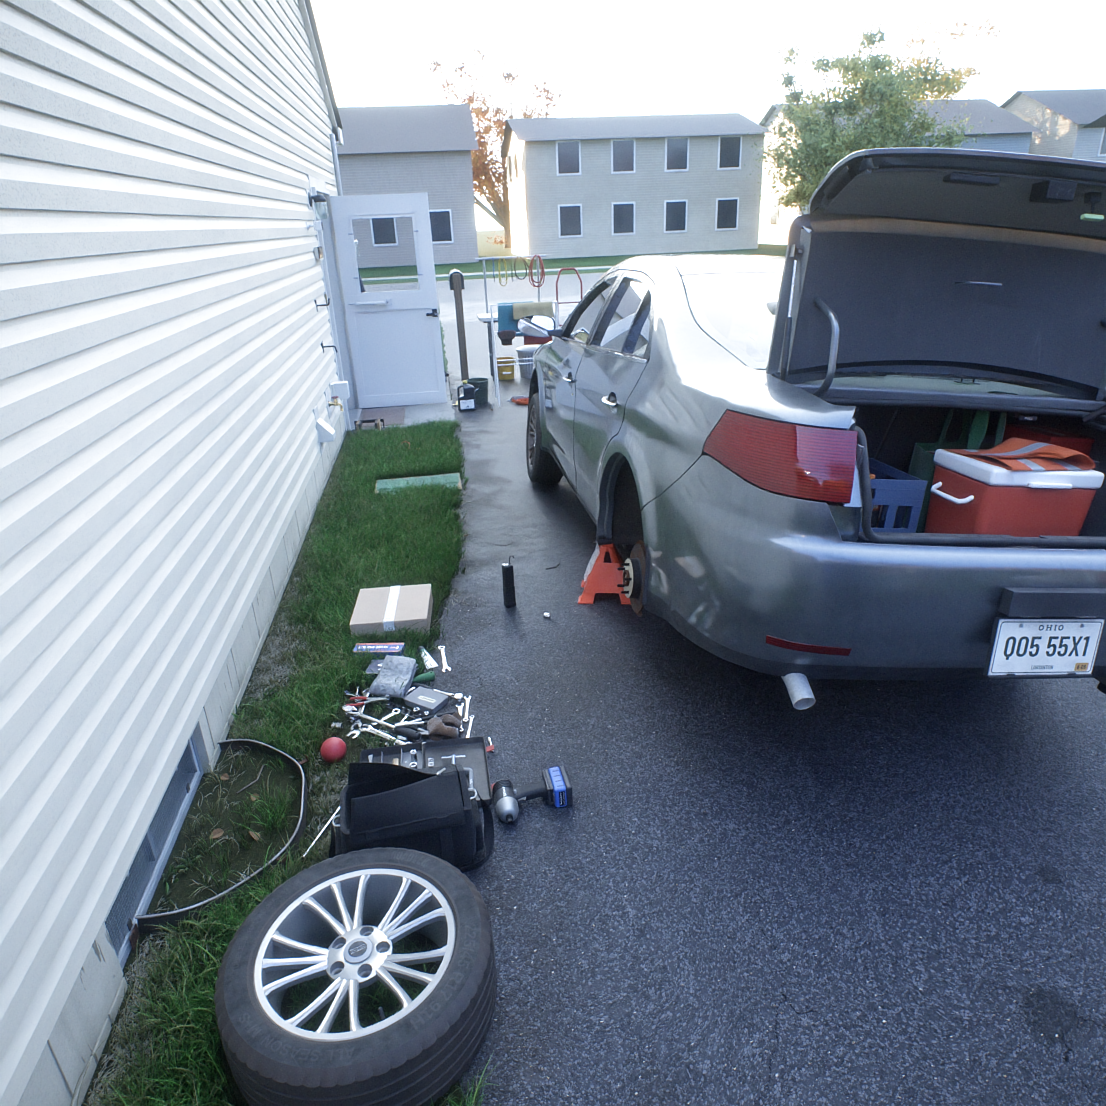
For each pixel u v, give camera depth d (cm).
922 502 250.3
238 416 351.6
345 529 468.2
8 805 153.9
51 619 176.3
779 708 294.5
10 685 158.3
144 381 245.5
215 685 285.2
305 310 558.7
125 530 220.6
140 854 234.9
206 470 301.4
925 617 196.3
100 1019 181.6
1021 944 197.1
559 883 221.1
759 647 208.6
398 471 579.9
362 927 187.4
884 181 200.8
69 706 180.6
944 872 219.3
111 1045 182.3
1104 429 241.8
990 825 235.1
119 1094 163.6
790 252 220.6
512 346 1169.8
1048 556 197.7
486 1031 177.5
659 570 253.4
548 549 445.1
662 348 260.9
